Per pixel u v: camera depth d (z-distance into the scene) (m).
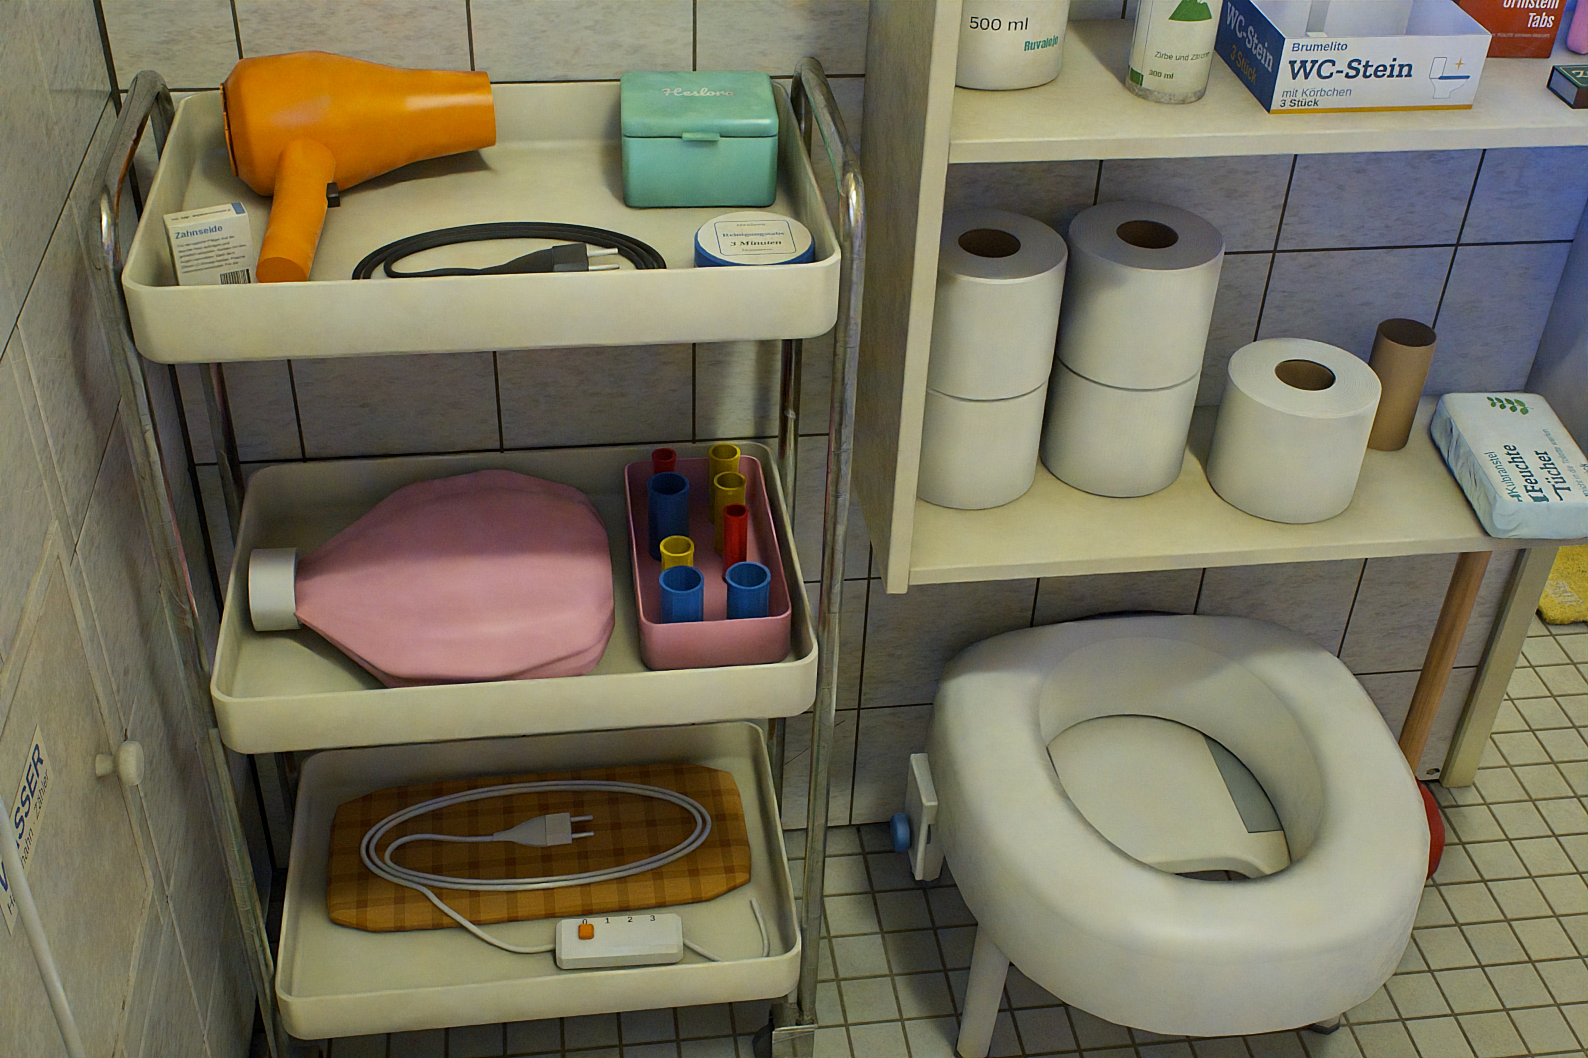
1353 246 1.396
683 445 1.391
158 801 1.204
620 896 1.453
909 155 1.115
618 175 1.193
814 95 1.112
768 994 1.390
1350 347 1.453
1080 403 1.320
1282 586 1.603
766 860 1.508
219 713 1.152
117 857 1.080
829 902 1.636
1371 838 1.325
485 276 0.984
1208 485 1.372
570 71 1.222
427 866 1.471
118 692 1.113
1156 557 1.301
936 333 1.256
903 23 1.111
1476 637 1.676
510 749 1.557
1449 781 1.776
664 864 1.479
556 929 1.418
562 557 1.262
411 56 1.200
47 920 0.931
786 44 1.231
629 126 1.119
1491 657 1.679
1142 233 1.303
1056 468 1.368
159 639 1.234
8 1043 0.857
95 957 1.019
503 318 1.000
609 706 1.186
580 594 1.239
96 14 1.151
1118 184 1.333
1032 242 1.264
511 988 1.344
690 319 1.017
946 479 1.321
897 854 1.687
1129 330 1.266
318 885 1.468
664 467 1.340
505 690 1.165
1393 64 1.117
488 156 1.210
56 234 1.032
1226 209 1.359
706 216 1.150
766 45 1.230
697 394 1.394
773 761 1.564
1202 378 1.452
